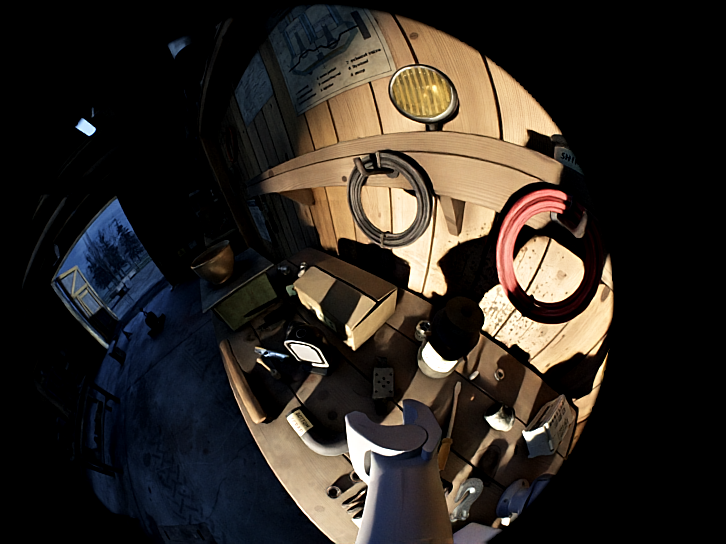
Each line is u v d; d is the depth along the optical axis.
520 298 0.086
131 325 3.030
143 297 4.276
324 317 0.465
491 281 0.273
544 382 0.140
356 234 0.619
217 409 1.175
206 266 0.441
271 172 0.378
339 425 0.309
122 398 1.314
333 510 0.164
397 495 0.054
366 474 0.117
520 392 0.179
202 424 1.070
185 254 3.330
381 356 0.402
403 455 0.091
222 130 0.836
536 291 0.164
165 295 3.436
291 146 0.531
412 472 0.071
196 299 2.670
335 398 0.357
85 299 2.220
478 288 0.316
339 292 0.436
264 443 0.302
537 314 0.070
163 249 3.290
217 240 1.877
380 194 0.415
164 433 0.975
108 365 2.049
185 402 1.251
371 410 0.315
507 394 0.200
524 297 0.083
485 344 0.314
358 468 0.131
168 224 3.102
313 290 0.478
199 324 2.112
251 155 0.804
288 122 0.433
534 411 0.119
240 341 0.554
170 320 2.454
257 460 0.832
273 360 0.472
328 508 0.170
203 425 1.063
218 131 0.898
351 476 0.215
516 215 0.064
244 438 0.968
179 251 3.197
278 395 0.391
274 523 0.441
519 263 0.187
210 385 1.369
